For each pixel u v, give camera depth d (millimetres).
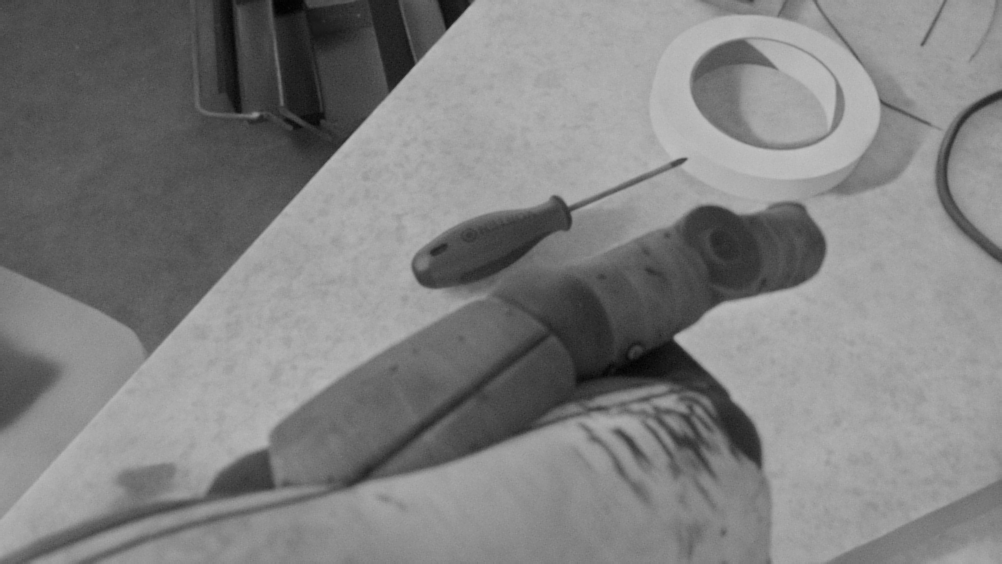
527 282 101
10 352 629
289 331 304
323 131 1455
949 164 356
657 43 398
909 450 281
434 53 391
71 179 1461
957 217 333
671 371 109
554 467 79
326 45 1671
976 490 274
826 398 292
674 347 122
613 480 80
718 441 90
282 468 76
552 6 412
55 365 623
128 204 1431
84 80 1603
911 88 383
